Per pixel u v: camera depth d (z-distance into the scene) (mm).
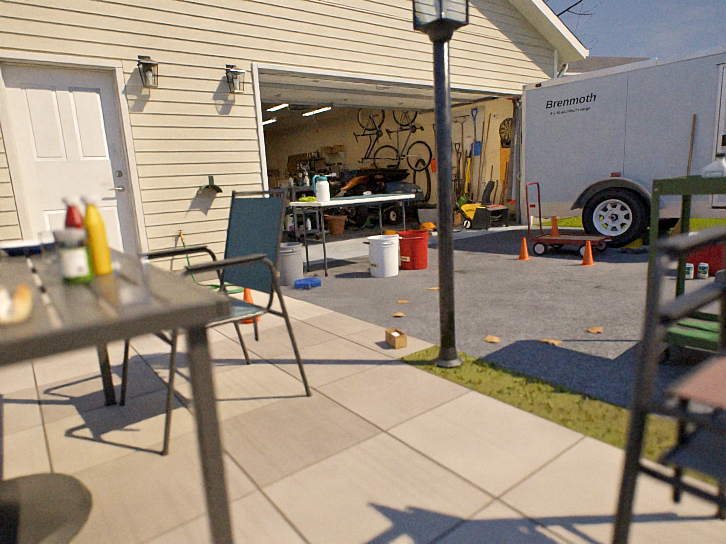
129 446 1733
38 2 3766
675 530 1188
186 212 4653
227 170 4845
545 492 1355
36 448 1757
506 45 7234
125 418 1952
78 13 3937
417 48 6175
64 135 4084
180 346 2820
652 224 2067
